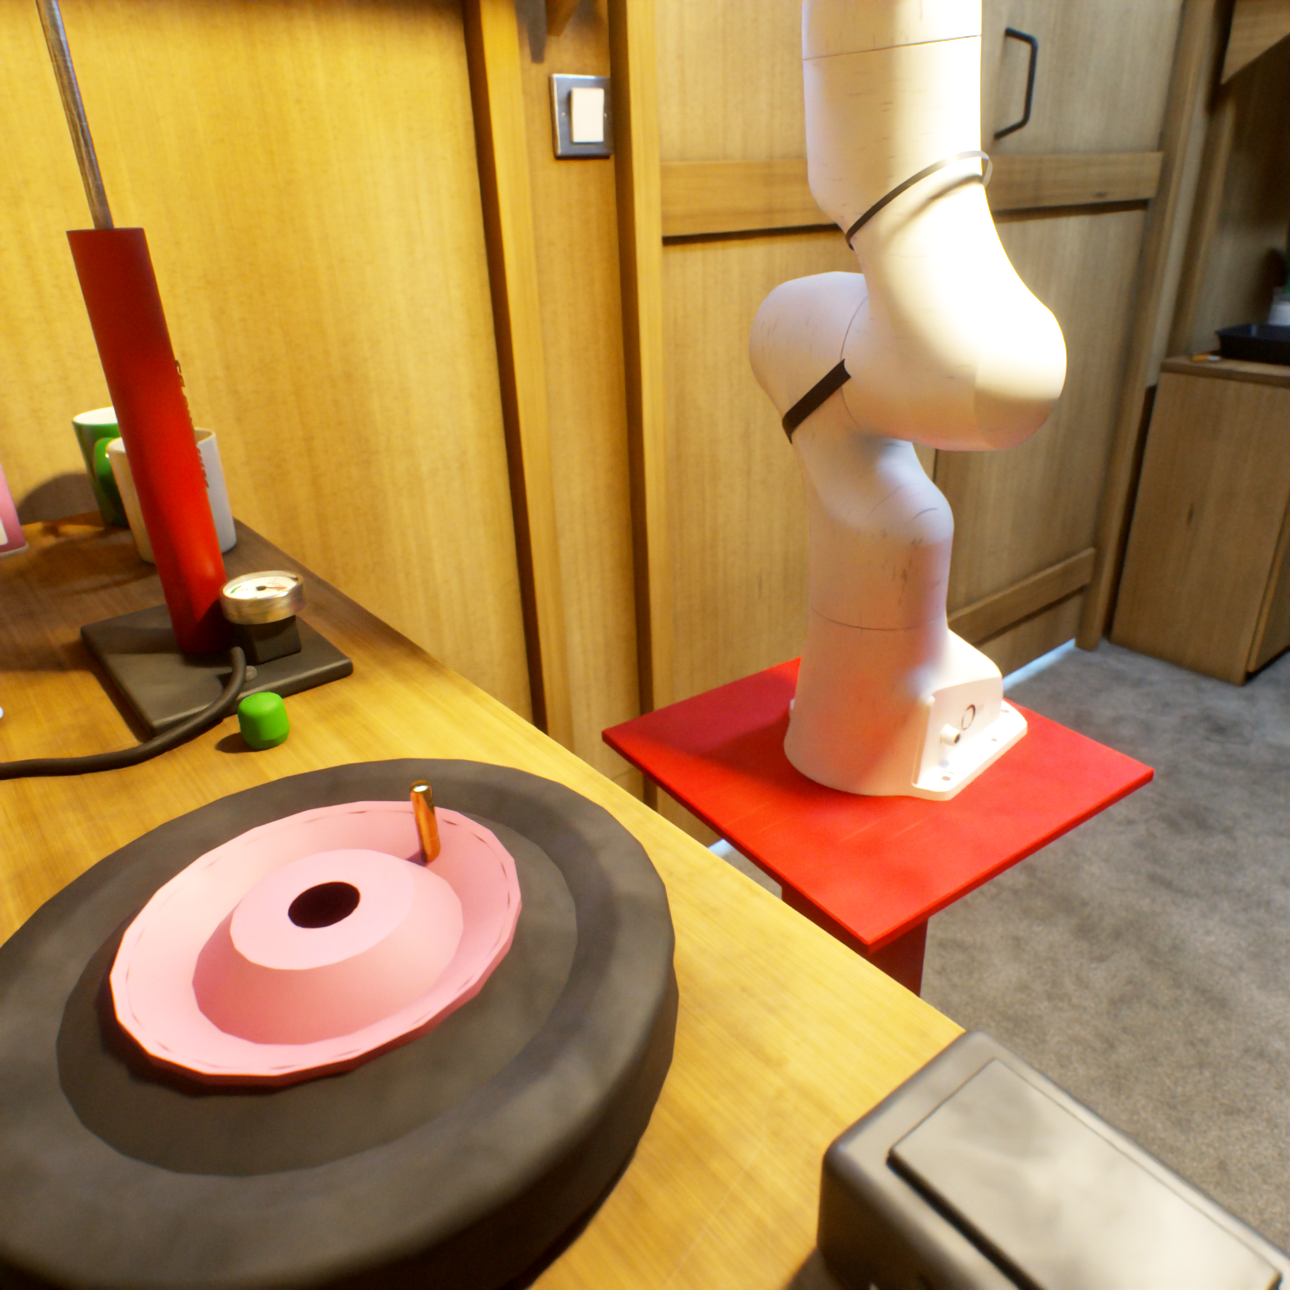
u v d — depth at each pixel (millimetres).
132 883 370
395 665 625
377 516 1186
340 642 658
